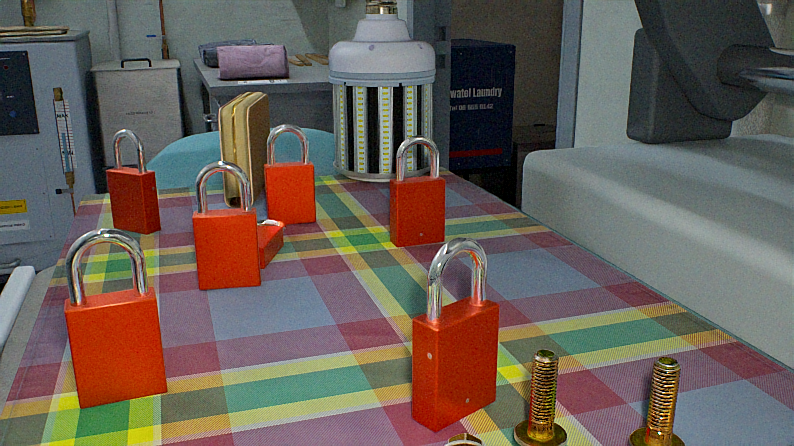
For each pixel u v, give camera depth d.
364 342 0.378
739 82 0.703
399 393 0.329
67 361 0.358
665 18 0.691
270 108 2.275
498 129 3.058
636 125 0.798
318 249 0.518
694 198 0.578
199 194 0.432
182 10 3.068
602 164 0.698
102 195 0.665
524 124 3.729
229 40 3.163
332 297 0.435
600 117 1.285
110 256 0.506
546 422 0.274
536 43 3.620
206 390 0.332
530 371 0.347
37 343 0.377
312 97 2.248
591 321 0.400
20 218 2.582
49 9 2.909
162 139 2.744
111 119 2.666
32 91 2.475
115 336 0.312
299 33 3.248
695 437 0.293
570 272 0.472
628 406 0.316
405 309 0.418
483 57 2.945
